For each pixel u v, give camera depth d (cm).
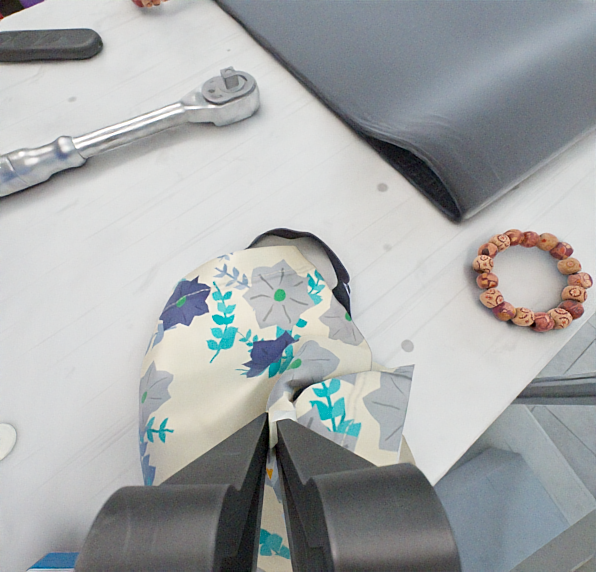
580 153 24.6
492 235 22.1
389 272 21.3
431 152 21.5
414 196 23.6
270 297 19.6
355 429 11.9
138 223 23.7
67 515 16.6
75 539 16.2
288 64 29.4
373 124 25.2
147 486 5.4
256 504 8.7
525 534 53.9
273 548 12.5
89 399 18.8
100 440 17.9
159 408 15.0
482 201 21.7
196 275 19.7
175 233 23.2
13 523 16.5
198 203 24.2
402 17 30.9
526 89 22.8
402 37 29.7
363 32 30.2
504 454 61.3
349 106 26.7
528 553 52.9
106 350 20.0
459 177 21.2
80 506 16.7
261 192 24.3
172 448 13.7
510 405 70.9
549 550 24.2
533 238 20.2
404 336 19.6
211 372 17.0
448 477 64.5
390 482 5.2
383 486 5.1
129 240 23.1
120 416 18.4
